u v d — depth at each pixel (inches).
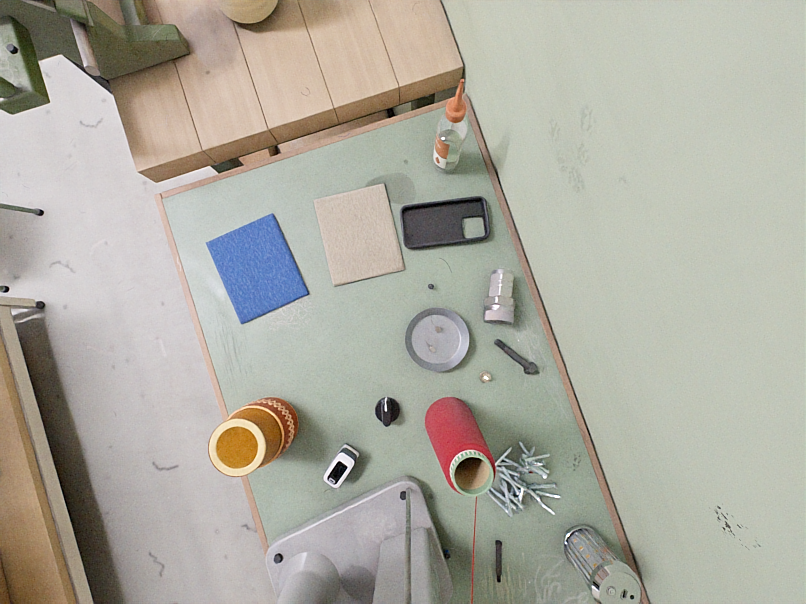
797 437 7.44
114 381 46.72
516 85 13.79
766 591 9.73
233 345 17.86
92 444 46.32
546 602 17.25
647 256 9.95
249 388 17.76
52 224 47.74
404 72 17.73
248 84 17.71
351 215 18.03
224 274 17.90
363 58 17.77
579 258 13.47
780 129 5.96
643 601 17.26
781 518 8.48
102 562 45.60
